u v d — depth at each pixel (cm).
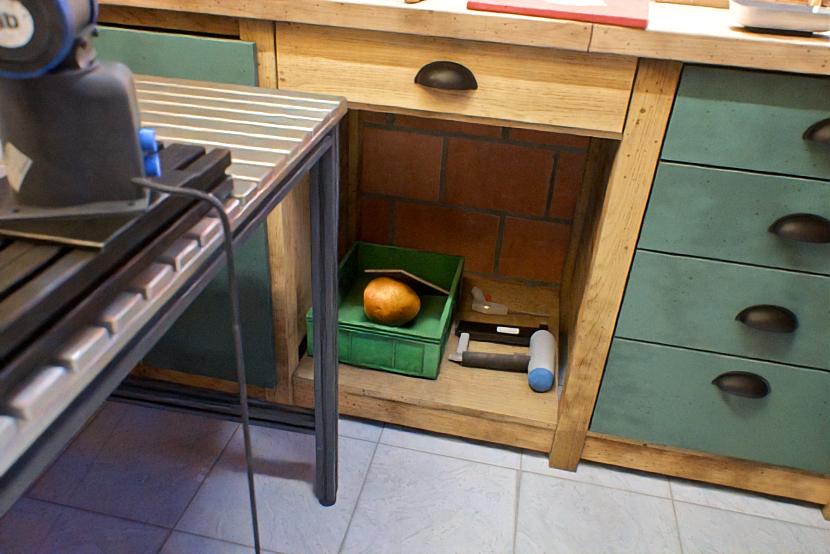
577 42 94.5
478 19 95.7
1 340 33.3
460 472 136.8
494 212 177.3
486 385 143.6
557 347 157.7
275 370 140.8
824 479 128.2
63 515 121.8
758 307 111.7
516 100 103.2
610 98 100.2
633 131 101.9
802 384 117.4
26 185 42.4
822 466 125.1
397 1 100.9
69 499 125.0
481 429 139.8
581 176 167.5
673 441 129.3
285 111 82.5
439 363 147.5
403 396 139.0
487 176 172.4
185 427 143.4
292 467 135.2
